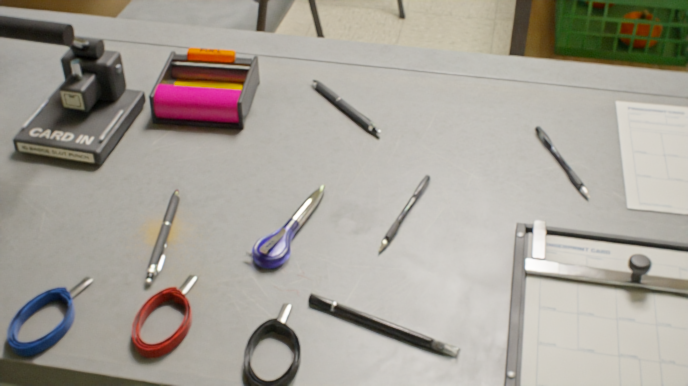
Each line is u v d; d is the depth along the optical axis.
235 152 1.047
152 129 1.082
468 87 1.148
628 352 0.805
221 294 0.876
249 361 0.797
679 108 1.108
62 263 0.909
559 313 0.840
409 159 1.035
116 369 0.807
